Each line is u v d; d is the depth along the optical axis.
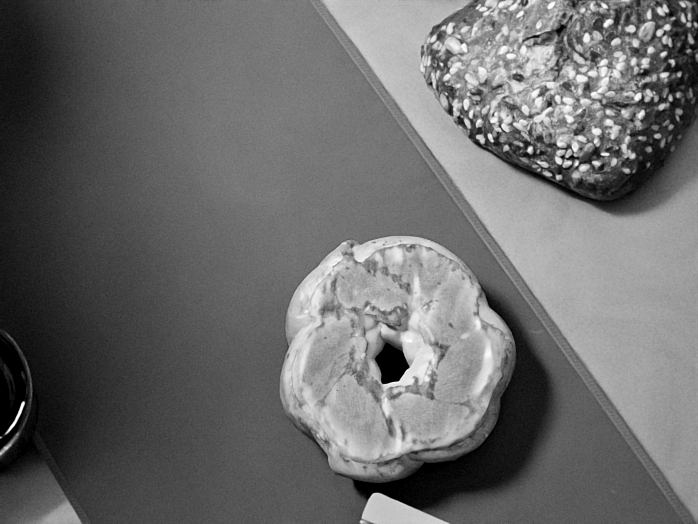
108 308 0.712
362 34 0.760
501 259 0.716
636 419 0.694
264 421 0.693
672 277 0.715
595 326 0.708
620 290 0.714
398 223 0.723
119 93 0.748
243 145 0.737
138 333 0.708
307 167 0.733
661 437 0.691
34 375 0.702
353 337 0.676
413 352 0.679
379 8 0.765
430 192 0.727
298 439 0.690
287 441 0.690
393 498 0.680
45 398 0.699
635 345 0.705
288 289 0.713
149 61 0.753
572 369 0.698
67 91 0.749
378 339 0.681
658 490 0.678
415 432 0.660
